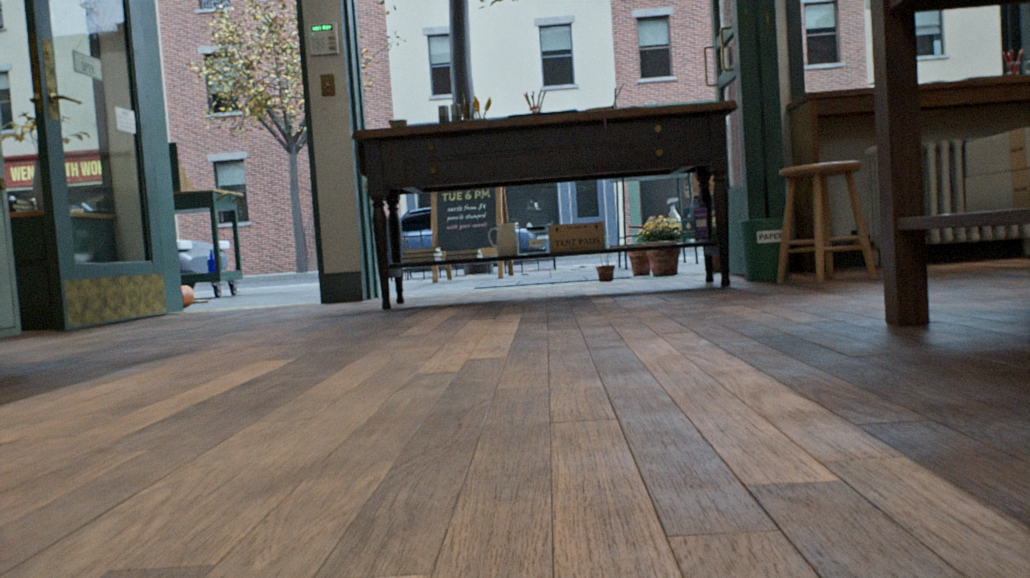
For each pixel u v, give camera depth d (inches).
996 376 42.91
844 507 24.66
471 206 244.54
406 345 78.15
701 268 211.08
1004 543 21.11
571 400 44.66
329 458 35.43
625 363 56.76
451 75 307.15
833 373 47.19
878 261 159.38
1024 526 22.16
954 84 146.65
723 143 130.81
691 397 43.11
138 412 50.83
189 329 121.06
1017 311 70.48
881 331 63.85
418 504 27.97
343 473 32.76
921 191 65.32
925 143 154.41
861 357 52.22
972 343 54.58
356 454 35.81
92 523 28.50
